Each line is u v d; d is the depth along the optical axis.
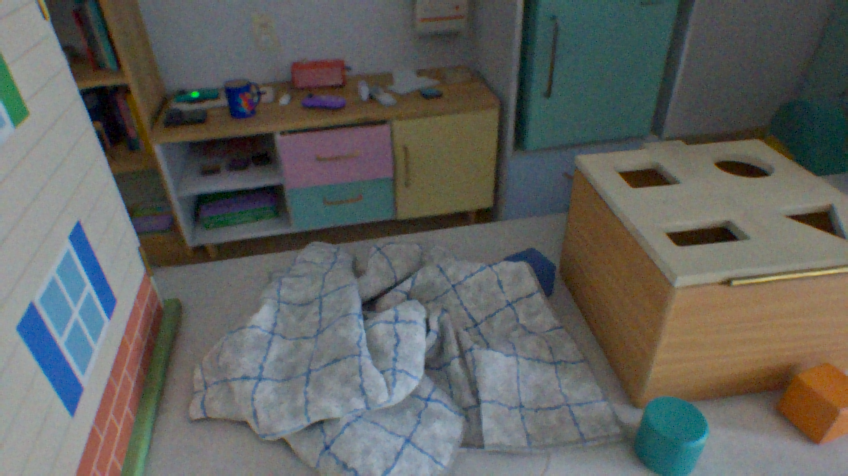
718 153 0.463
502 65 1.735
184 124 1.646
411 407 0.388
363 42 1.971
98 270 0.370
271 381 0.377
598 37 1.648
